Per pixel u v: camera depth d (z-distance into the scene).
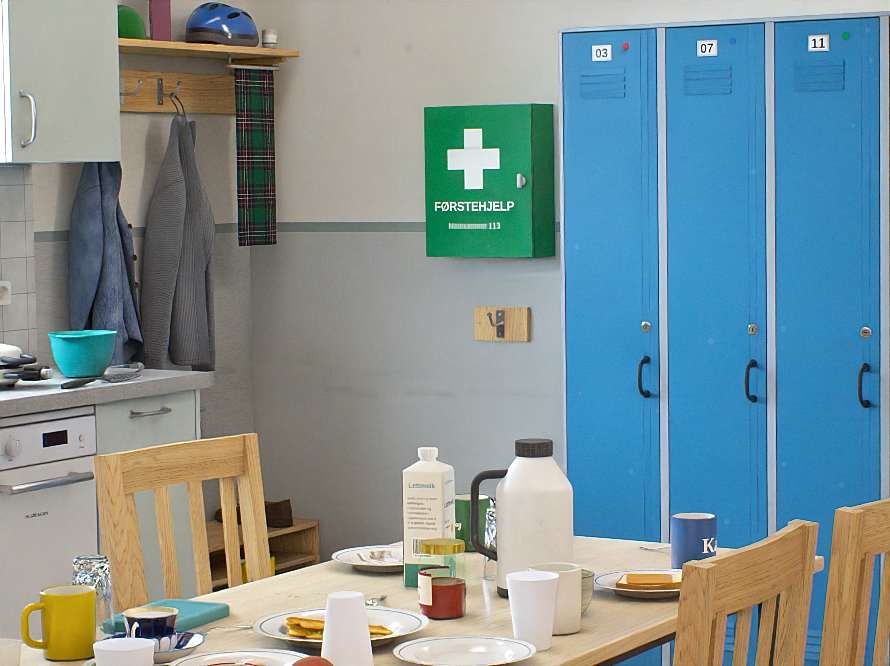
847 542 3.247
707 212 5.609
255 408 7.037
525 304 6.489
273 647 3.205
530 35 6.419
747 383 5.534
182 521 5.817
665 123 5.654
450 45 6.565
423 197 6.650
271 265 6.966
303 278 6.904
